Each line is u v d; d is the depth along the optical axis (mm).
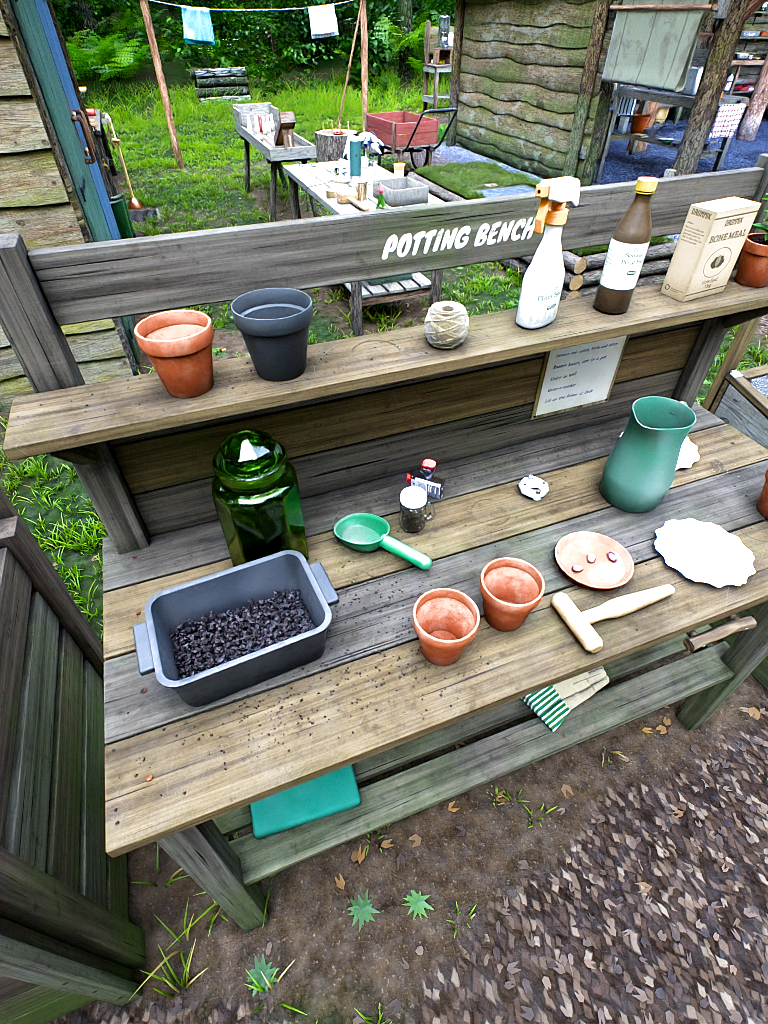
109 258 745
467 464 1243
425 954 1266
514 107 7066
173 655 850
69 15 14961
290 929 1303
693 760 1586
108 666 868
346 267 872
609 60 5452
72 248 724
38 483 2509
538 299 896
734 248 989
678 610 939
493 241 935
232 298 839
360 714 806
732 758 1590
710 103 4806
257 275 830
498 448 1278
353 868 1394
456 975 1238
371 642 897
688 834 1444
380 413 1083
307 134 9425
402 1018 1186
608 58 5458
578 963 1252
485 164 5825
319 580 869
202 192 6533
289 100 11862
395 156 8029
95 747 1379
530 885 1364
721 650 1480
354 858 1409
